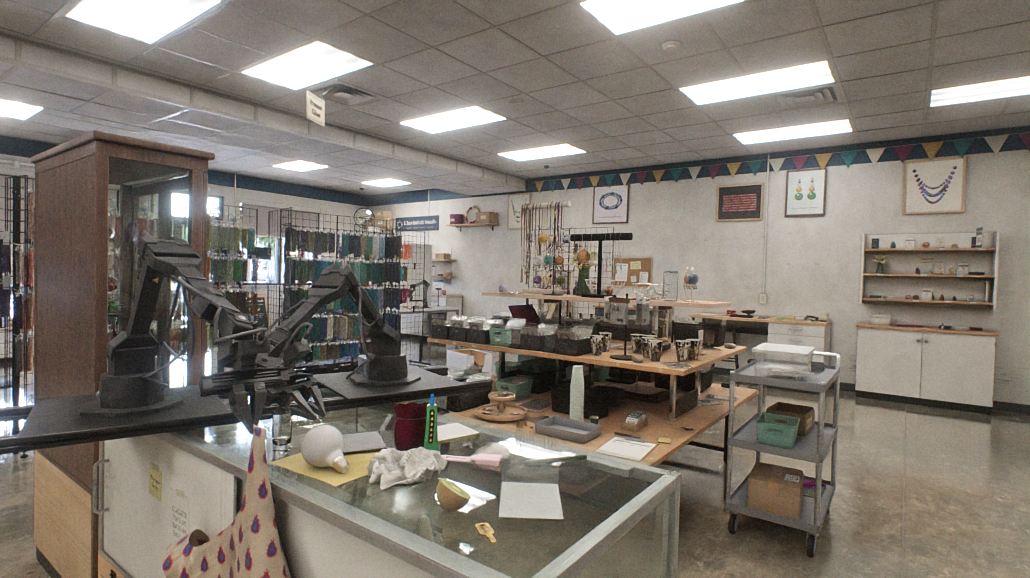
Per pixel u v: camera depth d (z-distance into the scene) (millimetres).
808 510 2766
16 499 2993
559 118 5811
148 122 5626
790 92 4828
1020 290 5670
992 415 5551
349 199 11778
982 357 5566
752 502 2765
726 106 5263
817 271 6796
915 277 6190
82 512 1974
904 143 6258
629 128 6124
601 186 8590
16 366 3600
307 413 1184
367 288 6114
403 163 7402
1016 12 3322
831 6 3312
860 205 6519
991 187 5804
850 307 6585
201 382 965
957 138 5972
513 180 9206
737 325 7077
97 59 4472
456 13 3522
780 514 2697
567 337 3124
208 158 2161
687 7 3379
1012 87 4585
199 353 2174
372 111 5730
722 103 5180
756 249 7227
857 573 2455
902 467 3897
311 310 1380
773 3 3292
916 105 5093
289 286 5248
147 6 3550
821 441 2537
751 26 3593
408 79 4753
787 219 7000
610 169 8486
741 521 2954
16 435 1083
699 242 7683
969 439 4656
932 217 6106
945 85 4564
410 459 986
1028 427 5109
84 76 4414
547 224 9236
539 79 4671
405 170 7913
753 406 5673
